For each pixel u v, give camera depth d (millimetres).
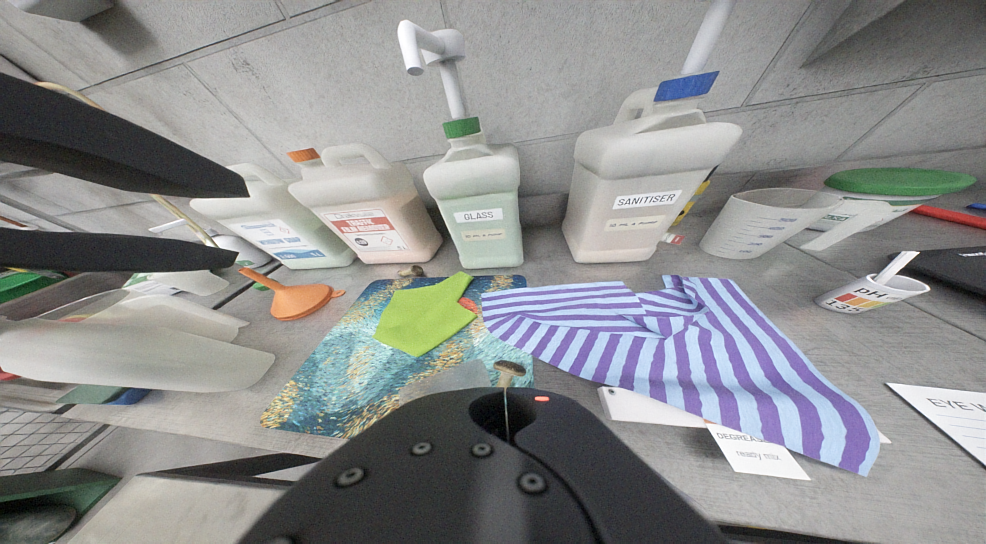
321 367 291
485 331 298
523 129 374
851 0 240
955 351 200
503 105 347
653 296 294
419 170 454
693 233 413
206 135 425
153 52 324
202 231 448
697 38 173
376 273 472
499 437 83
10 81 63
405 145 412
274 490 212
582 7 259
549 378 236
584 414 57
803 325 240
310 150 333
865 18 231
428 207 519
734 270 321
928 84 291
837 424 157
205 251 108
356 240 438
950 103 305
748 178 400
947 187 267
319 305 401
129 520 210
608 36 276
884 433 165
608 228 312
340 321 360
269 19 286
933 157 348
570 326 276
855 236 340
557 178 445
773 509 145
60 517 792
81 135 73
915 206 298
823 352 216
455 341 292
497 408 87
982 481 141
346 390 258
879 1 222
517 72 312
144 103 385
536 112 351
